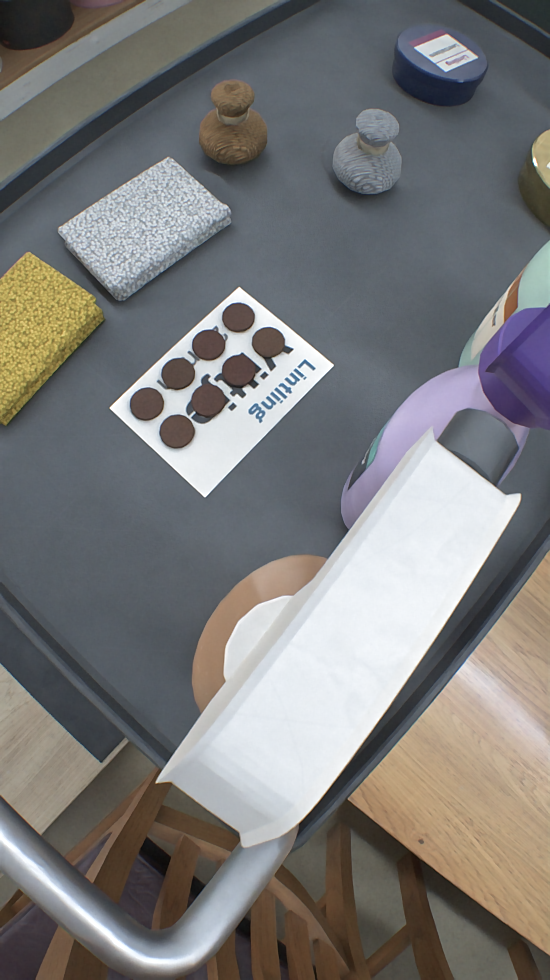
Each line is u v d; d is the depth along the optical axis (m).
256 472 0.352
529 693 0.735
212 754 0.092
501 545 0.349
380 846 1.028
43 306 0.348
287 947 0.542
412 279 0.385
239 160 0.384
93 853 0.597
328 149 0.408
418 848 0.686
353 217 0.394
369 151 0.361
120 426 0.354
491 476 0.109
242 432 0.356
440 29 0.408
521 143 0.422
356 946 0.661
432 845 0.688
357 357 0.370
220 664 0.192
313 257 0.385
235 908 0.232
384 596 0.099
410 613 0.099
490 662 0.743
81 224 0.362
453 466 0.106
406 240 0.392
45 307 0.348
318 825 0.287
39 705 0.927
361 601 0.099
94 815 1.018
